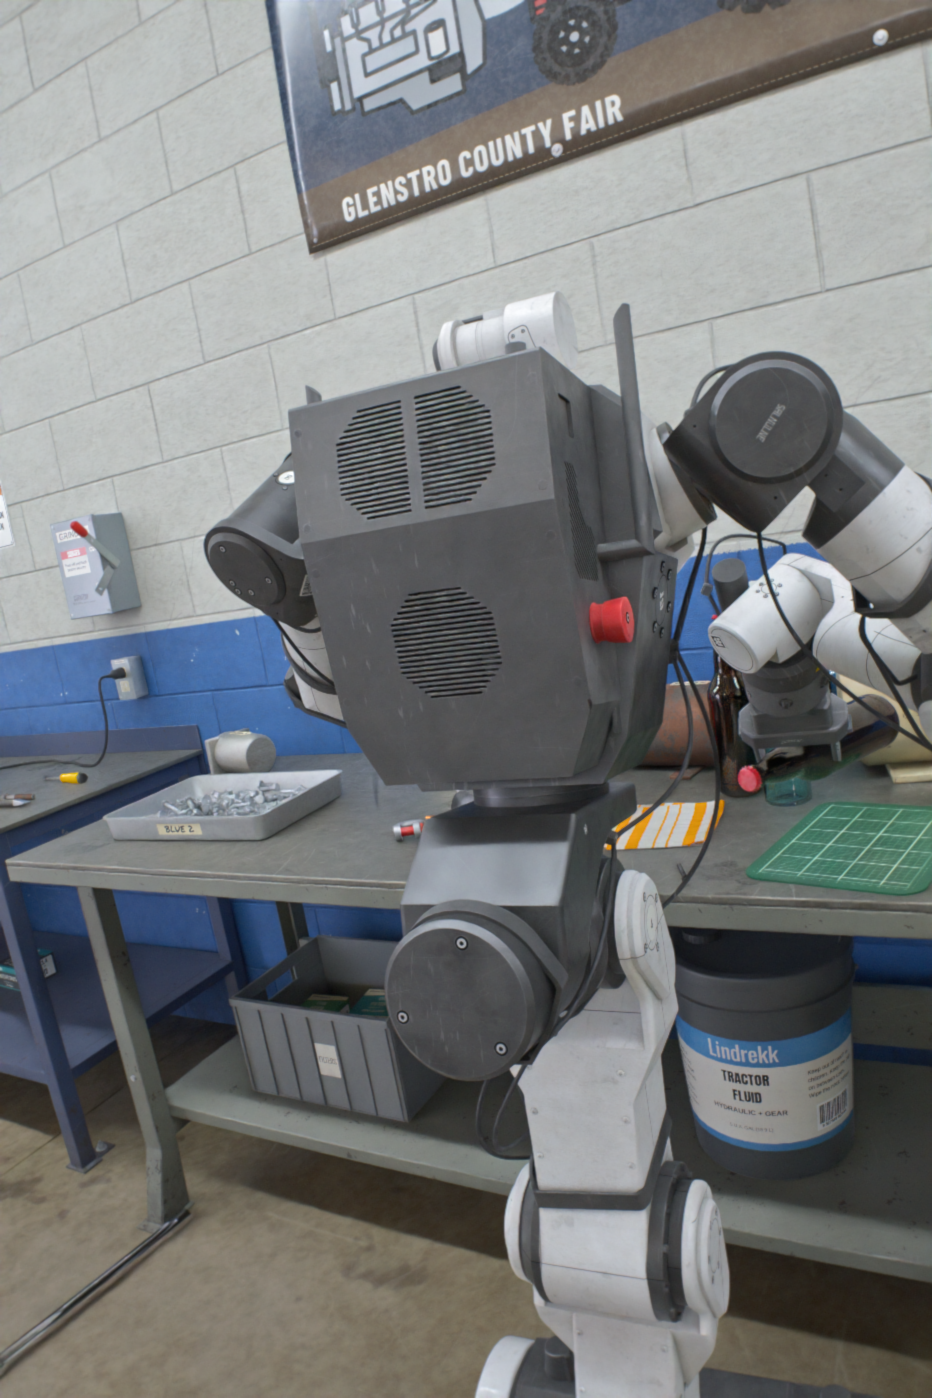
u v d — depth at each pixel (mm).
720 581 963
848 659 851
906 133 1500
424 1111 1830
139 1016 1950
